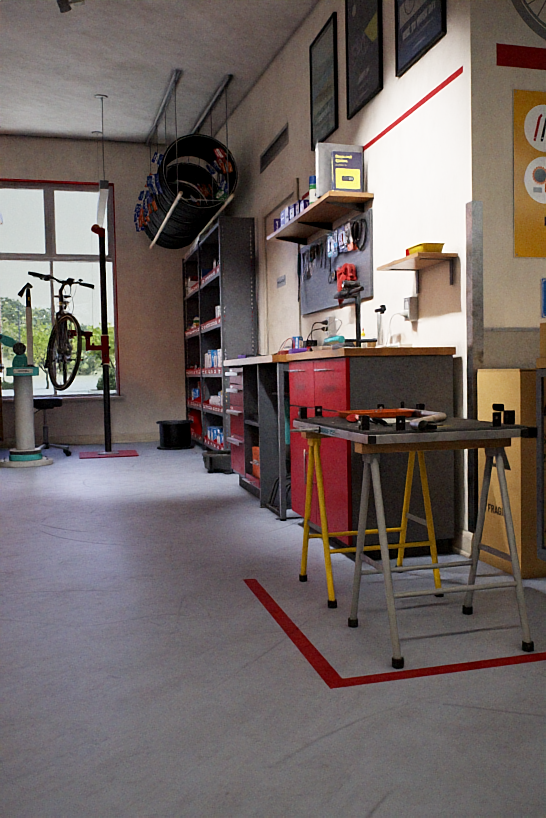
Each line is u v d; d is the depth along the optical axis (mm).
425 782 1443
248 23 5257
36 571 3077
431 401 3175
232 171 6829
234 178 6755
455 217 3214
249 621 2402
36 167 8637
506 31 3090
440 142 3325
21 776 1494
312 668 2010
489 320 3122
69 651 2171
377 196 4034
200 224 7458
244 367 4860
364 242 4145
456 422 2344
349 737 1627
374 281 4111
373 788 1426
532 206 3148
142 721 1721
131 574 3001
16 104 7302
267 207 6269
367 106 4131
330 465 3299
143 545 3511
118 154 8865
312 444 2641
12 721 1734
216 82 6600
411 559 3151
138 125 8112
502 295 3133
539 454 2567
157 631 2326
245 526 3902
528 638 2105
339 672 1980
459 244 3188
